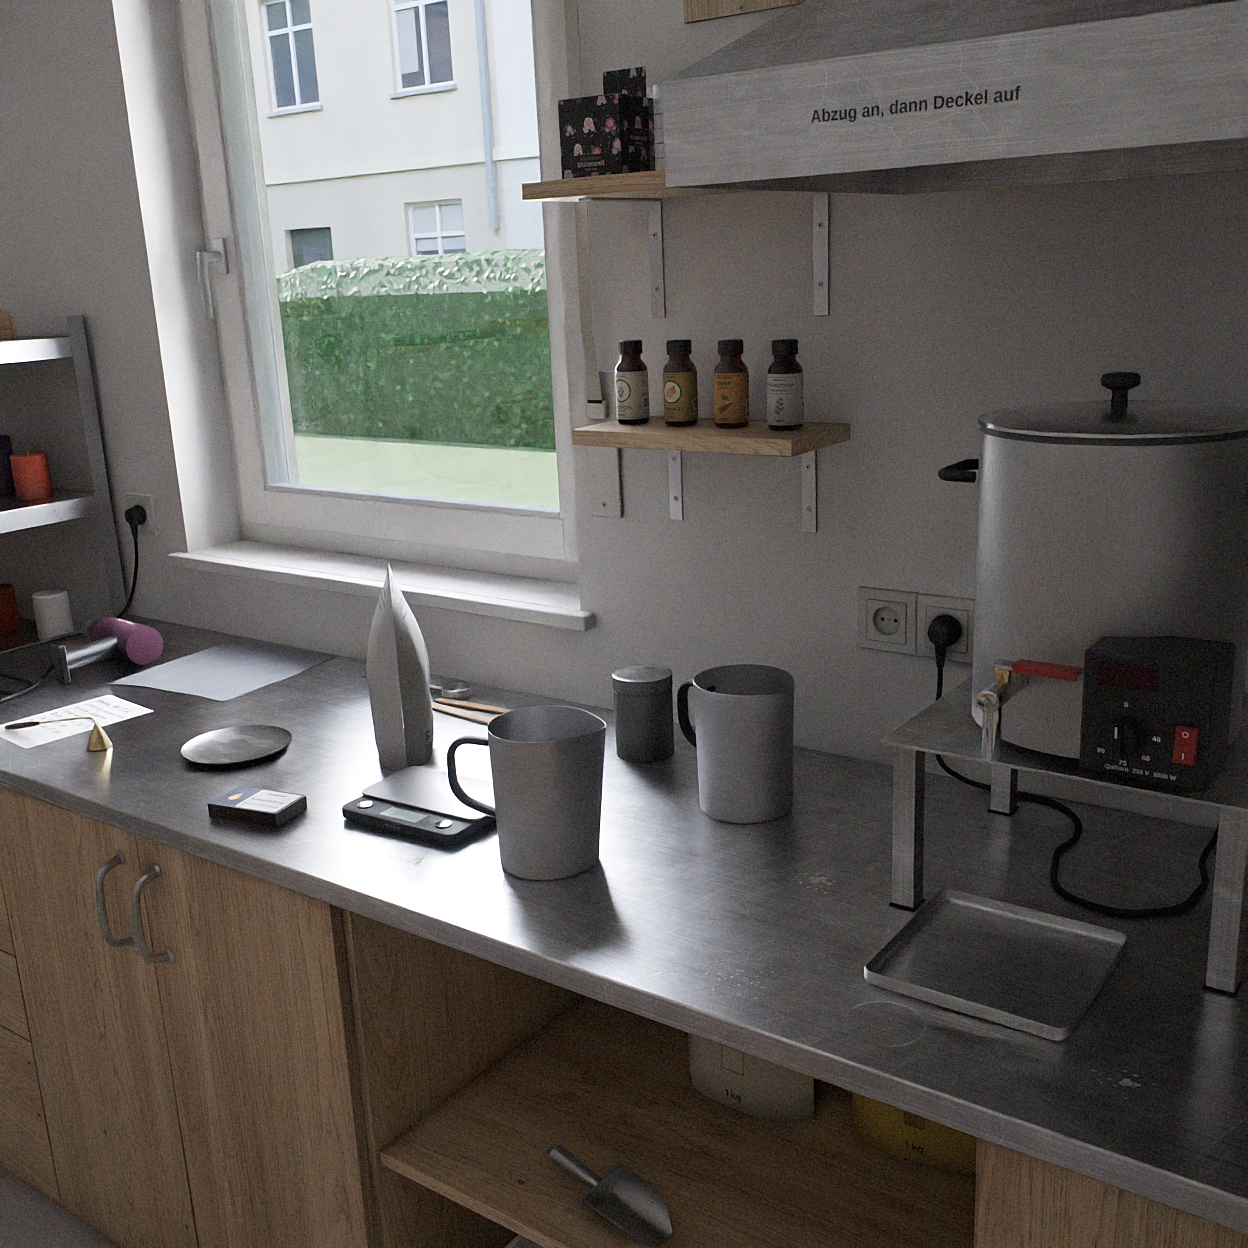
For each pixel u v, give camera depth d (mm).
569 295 1935
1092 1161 1022
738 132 1145
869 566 1753
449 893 1477
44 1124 2177
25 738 2049
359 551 2540
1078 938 1318
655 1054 1847
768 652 1882
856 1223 1510
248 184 2518
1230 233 1405
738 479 1841
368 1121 1659
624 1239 1501
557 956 1332
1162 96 944
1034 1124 1047
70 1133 2127
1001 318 1570
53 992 2042
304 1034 1660
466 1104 1756
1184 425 1171
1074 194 1488
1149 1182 997
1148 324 1475
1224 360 1438
